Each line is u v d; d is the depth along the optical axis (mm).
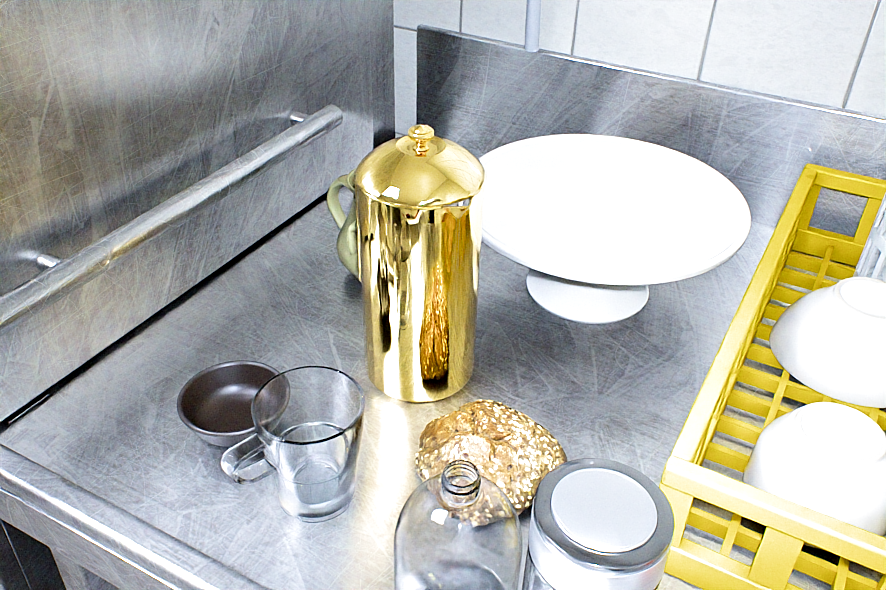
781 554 536
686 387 754
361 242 666
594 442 697
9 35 600
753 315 679
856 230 938
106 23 668
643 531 406
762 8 881
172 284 828
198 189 764
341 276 885
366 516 631
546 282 859
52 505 614
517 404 732
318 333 807
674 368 775
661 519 414
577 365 776
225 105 816
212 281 874
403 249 633
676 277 707
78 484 652
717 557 575
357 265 839
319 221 975
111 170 717
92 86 674
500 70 1055
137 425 704
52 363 725
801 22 869
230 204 868
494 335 809
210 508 635
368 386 747
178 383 747
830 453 576
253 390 721
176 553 579
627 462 680
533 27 982
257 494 646
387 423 710
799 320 748
